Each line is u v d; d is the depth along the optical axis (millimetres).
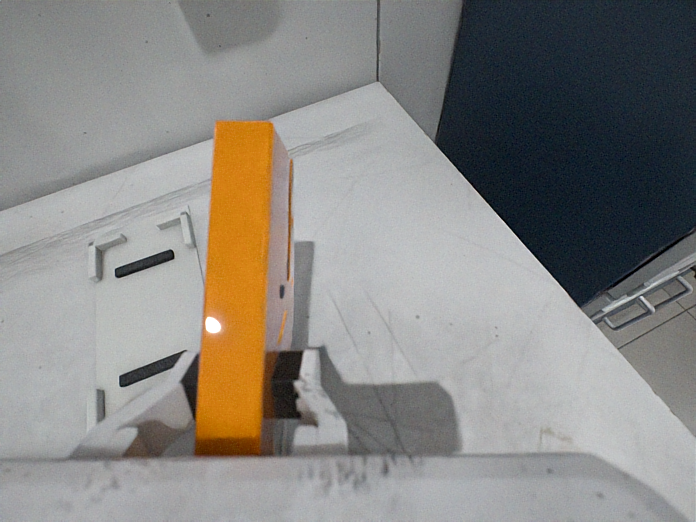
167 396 104
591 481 68
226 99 332
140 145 332
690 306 1111
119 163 337
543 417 202
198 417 96
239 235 102
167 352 234
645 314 610
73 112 286
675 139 230
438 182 299
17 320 256
